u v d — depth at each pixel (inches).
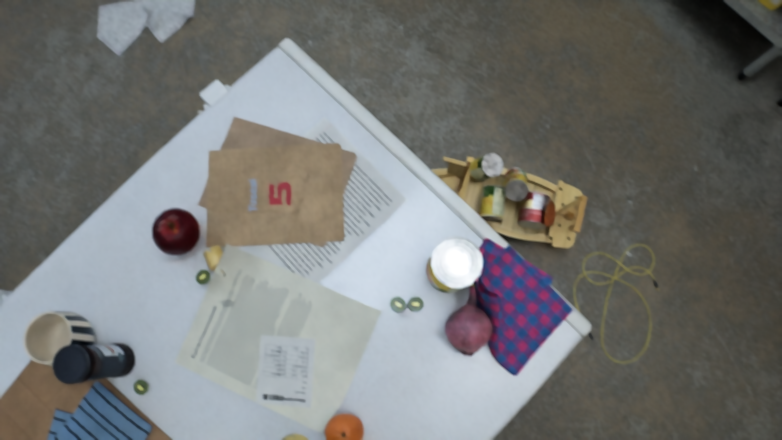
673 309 68.90
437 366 33.13
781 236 71.76
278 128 36.50
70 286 33.50
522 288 34.25
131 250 34.21
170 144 36.04
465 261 30.81
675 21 79.50
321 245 34.62
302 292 33.92
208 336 33.08
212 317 33.31
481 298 32.29
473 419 32.42
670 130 75.00
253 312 33.53
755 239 71.54
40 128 72.28
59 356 26.76
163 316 33.29
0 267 67.40
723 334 68.26
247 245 34.49
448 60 76.37
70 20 76.57
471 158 69.32
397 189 35.73
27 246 68.21
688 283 69.79
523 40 77.58
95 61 74.99
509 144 73.63
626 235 71.11
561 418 65.29
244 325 33.33
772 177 73.86
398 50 76.52
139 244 34.32
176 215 32.27
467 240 31.10
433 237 35.04
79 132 72.29
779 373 67.18
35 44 75.47
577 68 76.80
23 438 30.97
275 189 35.37
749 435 65.17
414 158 36.23
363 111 36.90
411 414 32.40
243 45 76.09
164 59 75.29
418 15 78.01
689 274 70.08
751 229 71.87
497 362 33.29
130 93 73.89
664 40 78.57
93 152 71.65
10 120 72.45
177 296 33.62
